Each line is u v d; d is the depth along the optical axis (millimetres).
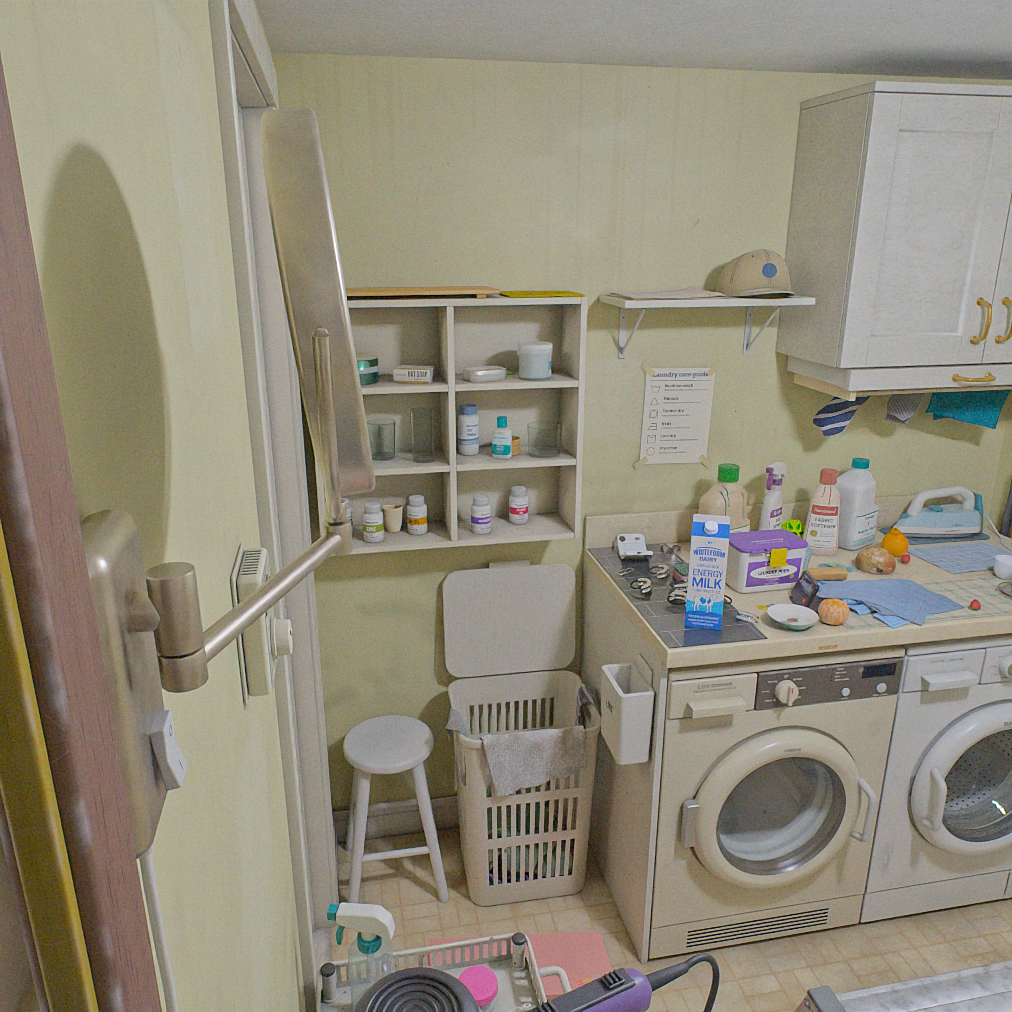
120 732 299
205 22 786
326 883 2206
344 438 366
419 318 2130
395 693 2456
